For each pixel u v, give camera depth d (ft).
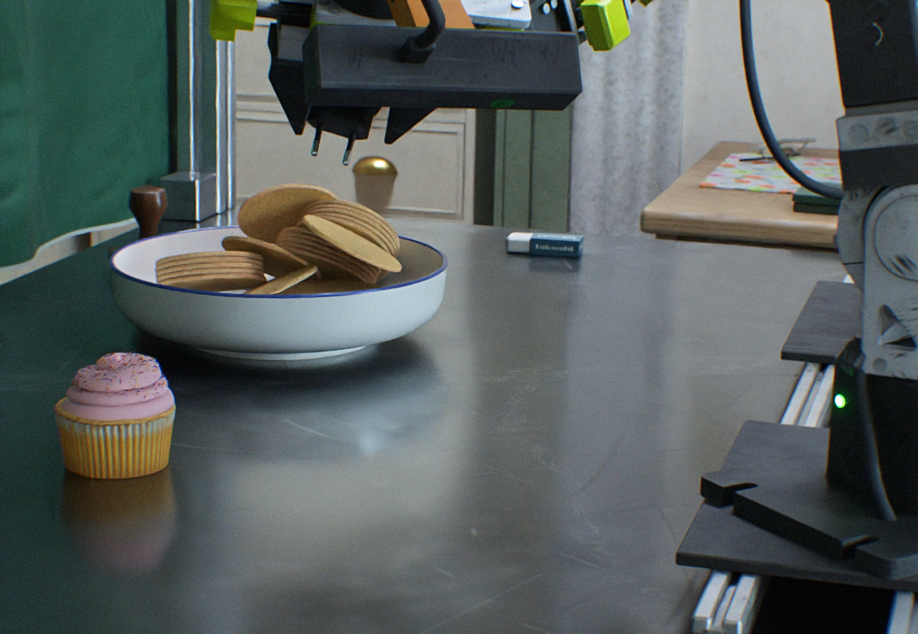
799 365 3.961
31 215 4.744
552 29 3.558
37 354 3.919
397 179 13.542
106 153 5.157
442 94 2.805
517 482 3.195
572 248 4.953
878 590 2.747
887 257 2.688
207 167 5.413
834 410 2.850
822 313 4.044
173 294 3.782
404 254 4.310
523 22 3.232
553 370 3.885
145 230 4.646
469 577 2.773
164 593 2.685
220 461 3.268
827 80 6.707
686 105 6.873
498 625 2.603
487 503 3.090
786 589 2.747
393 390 3.719
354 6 3.137
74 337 4.060
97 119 5.110
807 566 2.599
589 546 2.907
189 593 2.688
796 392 3.517
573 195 7.012
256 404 3.606
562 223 13.106
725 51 6.789
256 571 2.777
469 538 2.931
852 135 2.687
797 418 3.366
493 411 3.595
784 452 3.097
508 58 2.827
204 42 5.332
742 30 3.689
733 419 3.574
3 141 4.597
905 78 2.654
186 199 5.309
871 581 2.574
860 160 2.686
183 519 2.983
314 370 3.848
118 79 5.150
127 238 5.084
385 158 13.526
